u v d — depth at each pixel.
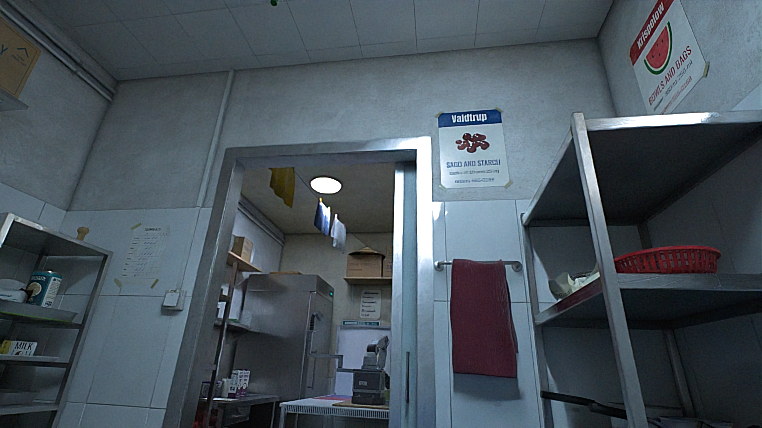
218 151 2.003
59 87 1.985
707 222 1.142
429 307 1.506
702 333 1.174
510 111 1.811
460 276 1.457
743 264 1.011
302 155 1.905
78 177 2.081
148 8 1.863
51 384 1.635
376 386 2.492
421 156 1.783
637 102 1.533
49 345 1.709
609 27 1.760
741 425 1.029
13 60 1.521
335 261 4.635
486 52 1.974
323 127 1.953
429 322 1.484
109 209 1.968
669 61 1.318
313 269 4.641
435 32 1.917
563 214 1.502
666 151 1.067
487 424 1.319
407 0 1.760
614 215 1.488
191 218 1.855
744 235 1.006
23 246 1.715
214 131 2.063
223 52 2.103
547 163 1.675
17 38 1.537
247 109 2.087
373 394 2.482
